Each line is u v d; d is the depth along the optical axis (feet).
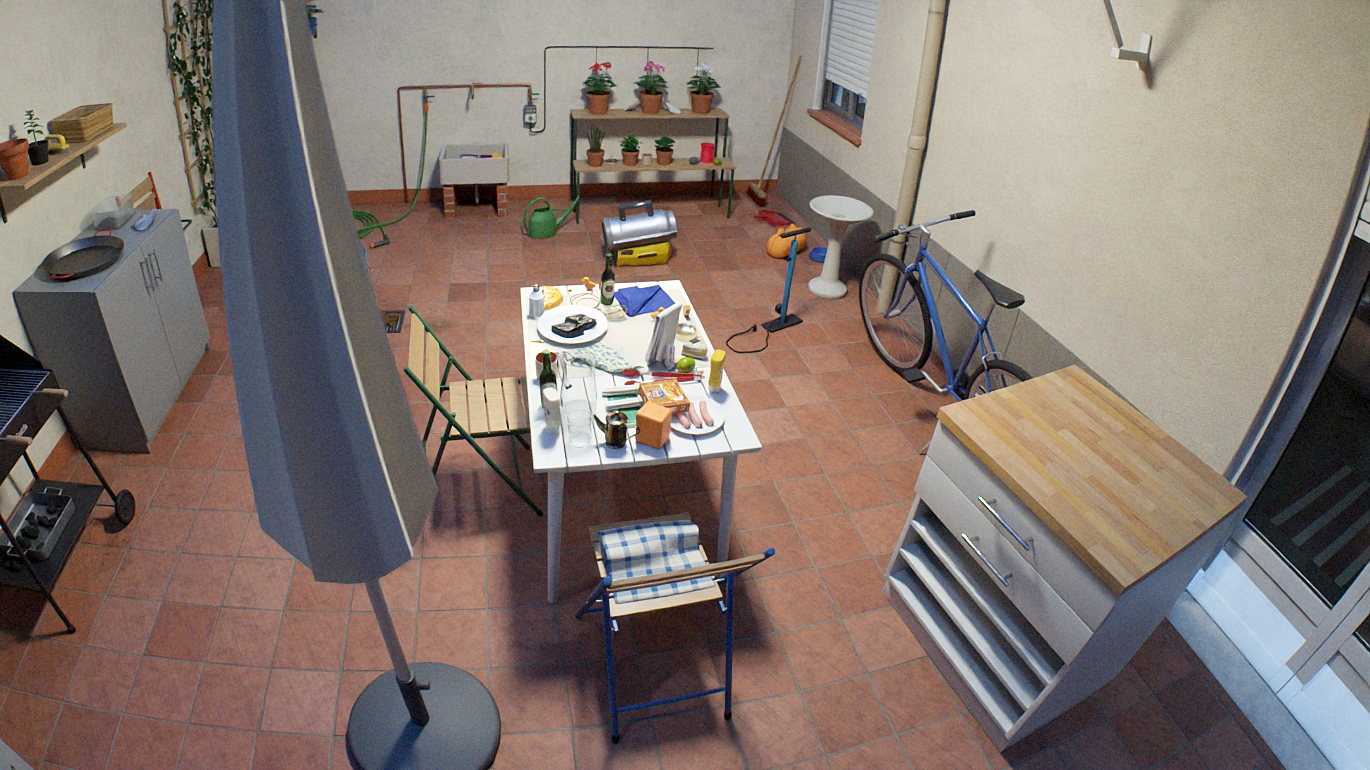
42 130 8.181
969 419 5.910
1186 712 4.918
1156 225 7.176
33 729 4.292
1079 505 4.745
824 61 16.947
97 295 7.624
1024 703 4.829
